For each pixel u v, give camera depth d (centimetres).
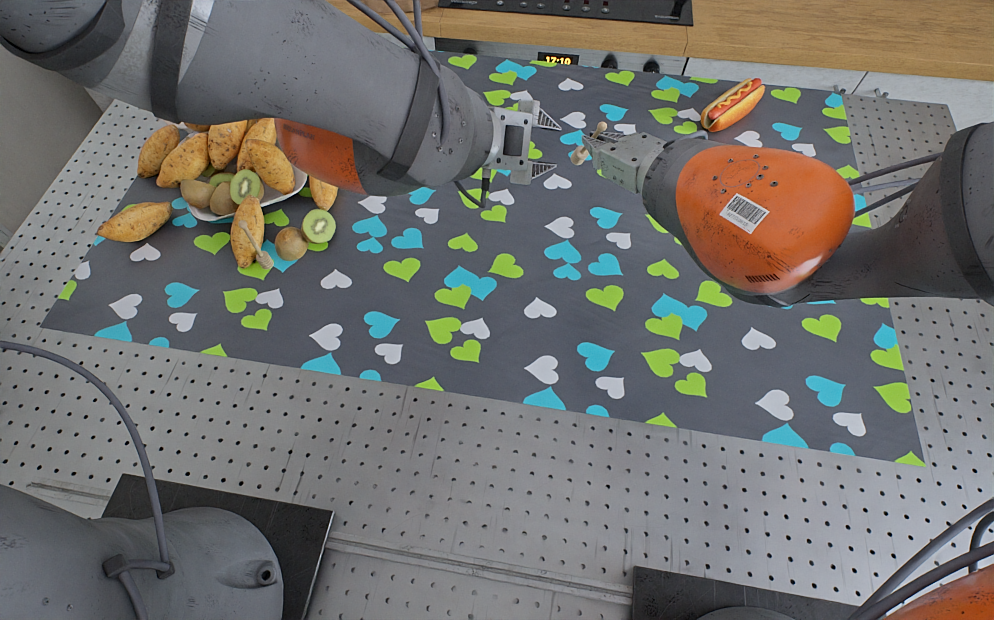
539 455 72.4
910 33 119.5
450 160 46.1
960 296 41.2
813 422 74.3
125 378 78.3
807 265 45.4
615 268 87.0
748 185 46.1
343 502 69.6
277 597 60.8
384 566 65.9
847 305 83.3
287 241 86.0
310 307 83.8
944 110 104.6
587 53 126.7
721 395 76.3
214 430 74.4
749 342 80.4
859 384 77.0
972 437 73.2
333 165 45.8
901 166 48.8
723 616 58.8
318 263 87.8
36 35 28.8
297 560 63.9
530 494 71.1
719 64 124.6
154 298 84.8
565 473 71.2
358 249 89.2
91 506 69.6
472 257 88.2
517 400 76.2
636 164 61.1
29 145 162.3
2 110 153.1
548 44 123.7
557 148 100.1
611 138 69.7
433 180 46.2
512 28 121.5
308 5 36.0
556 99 106.7
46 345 81.0
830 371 78.0
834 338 80.6
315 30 36.0
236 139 88.2
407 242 89.8
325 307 83.8
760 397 76.1
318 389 77.3
